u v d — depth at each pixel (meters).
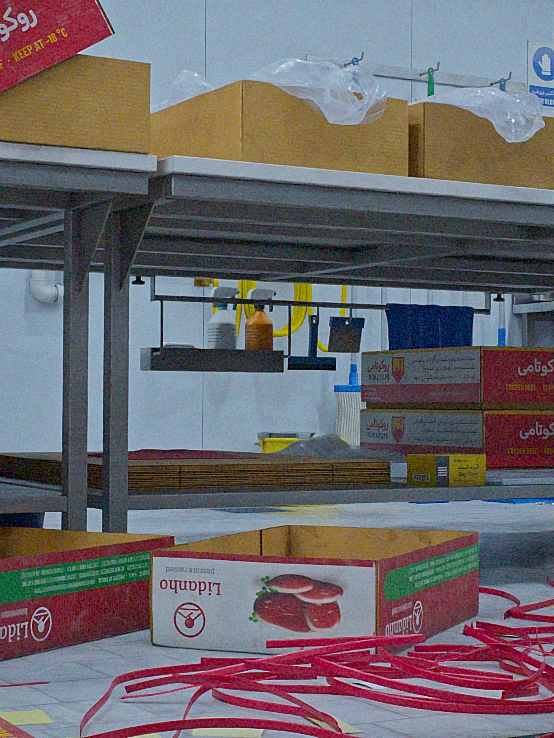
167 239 3.974
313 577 2.446
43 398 5.810
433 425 4.235
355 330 4.938
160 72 6.067
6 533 3.015
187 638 2.528
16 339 5.762
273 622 2.470
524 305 6.803
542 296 6.778
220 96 2.981
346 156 3.013
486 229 3.485
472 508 5.997
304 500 3.246
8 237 3.581
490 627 2.657
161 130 3.214
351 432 6.346
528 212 3.191
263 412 6.265
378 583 2.406
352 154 3.020
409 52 6.640
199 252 4.006
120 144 2.741
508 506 6.129
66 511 3.006
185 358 4.673
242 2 6.249
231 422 6.194
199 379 6.127
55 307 5.839
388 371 4.442
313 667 2.128
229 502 3.161
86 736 1.862
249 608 2.487
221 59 6.198
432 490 3.405
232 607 2.499
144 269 4.533
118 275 3.047
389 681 2.046
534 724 1.950
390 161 3.063
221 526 5.046
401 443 4.369
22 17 2.643
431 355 4.250
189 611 2.528
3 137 2.633
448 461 3.462
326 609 2.436
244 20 6.252
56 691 2.152
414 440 4.314
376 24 6.560
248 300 4.712
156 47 6.060
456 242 3.789
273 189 2.900
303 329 6.362
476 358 4.064
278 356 4.829
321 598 2.440
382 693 2.050
